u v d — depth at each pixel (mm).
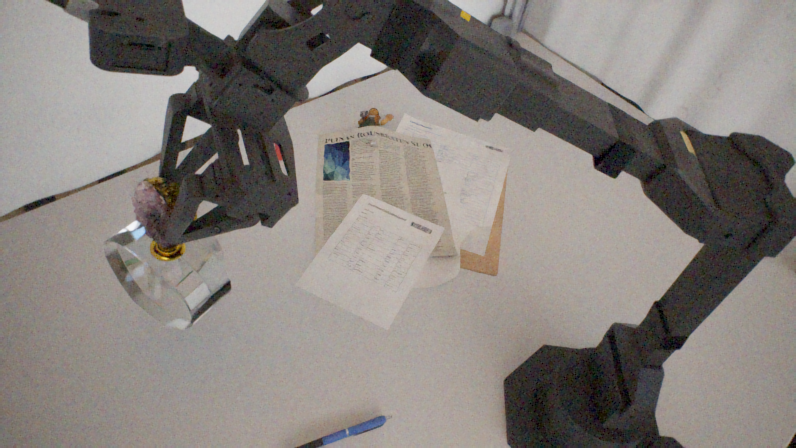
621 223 1025
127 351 735
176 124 408
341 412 725
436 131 1110
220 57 343
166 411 693
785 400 835
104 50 293
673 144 417
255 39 328
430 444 716
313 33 328
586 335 857
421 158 1047
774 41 1024
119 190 902
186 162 438
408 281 869
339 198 959
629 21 1210
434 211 968
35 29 702
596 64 1314
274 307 809
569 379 711
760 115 1103
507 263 925
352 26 327
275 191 347
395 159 1023
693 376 838
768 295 965
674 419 788
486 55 326
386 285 861
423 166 1035
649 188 413
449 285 879
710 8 1074
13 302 754
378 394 748
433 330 823
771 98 1076
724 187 422
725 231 407
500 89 337
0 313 741
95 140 862
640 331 623
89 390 695
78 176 881
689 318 544
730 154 449
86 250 822
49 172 847
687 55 1142
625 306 904
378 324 816
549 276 920
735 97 1114
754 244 422
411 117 1125
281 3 348
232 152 340
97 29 285
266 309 805
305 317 806
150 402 697
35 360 709
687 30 1127
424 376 775
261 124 377
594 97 409
